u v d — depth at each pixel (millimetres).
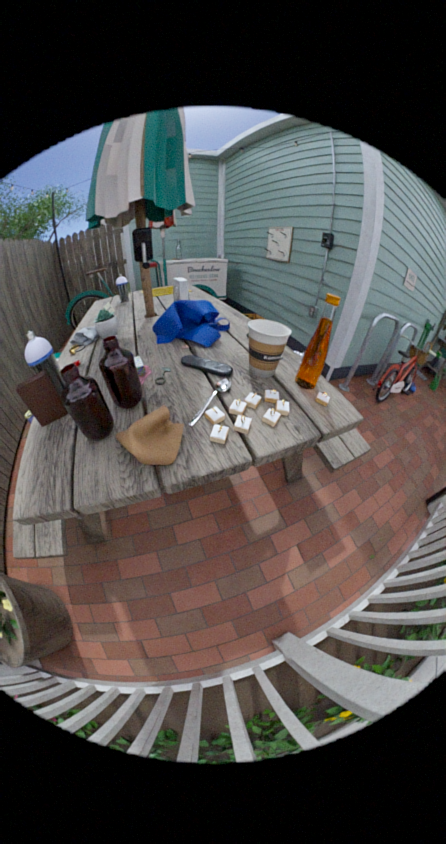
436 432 1336
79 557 763
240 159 777
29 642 204
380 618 311
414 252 613
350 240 776
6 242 494
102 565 757
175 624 609
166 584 733
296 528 902
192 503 996
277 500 1004
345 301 1154
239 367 453
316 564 772
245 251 2031
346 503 968
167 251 2354
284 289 1766
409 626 364
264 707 255
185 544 860
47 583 628
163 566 787
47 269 1527
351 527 875
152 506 977
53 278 1772
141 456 249
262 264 1875
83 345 554
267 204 1184
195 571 780
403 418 1440
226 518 947
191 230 2140
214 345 525
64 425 337
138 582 727
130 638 535
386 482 1033
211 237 2325
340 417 358
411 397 1695
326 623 508
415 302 1140
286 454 332
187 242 2312
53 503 238
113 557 791
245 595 705
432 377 2268
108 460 292
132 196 238
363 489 1015
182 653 511
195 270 1996
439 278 799
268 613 640
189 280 2086
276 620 613
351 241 775
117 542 842
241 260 2214
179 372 438
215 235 2308
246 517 949
